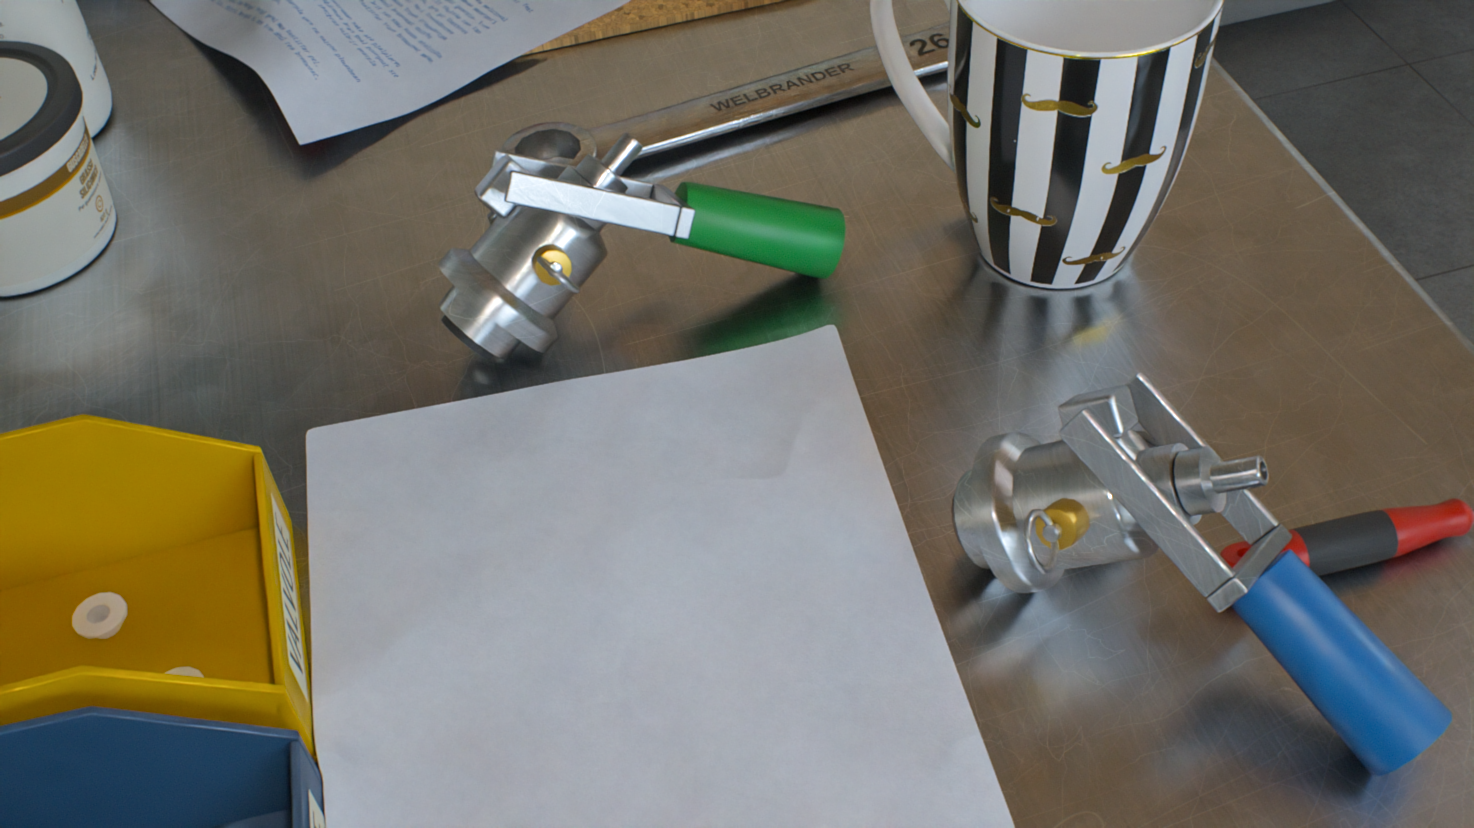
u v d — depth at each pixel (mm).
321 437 582
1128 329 600
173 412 597
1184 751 472
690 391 588
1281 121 2100
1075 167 552
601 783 475
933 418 573
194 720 430
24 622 525
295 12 746
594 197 564
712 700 493
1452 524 512
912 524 539
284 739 444
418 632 518
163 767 440
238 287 645
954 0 549
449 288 638
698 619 515
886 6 622
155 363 616
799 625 511
